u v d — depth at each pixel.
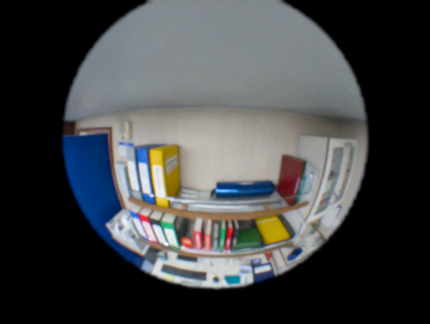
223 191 0.641
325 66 0.141
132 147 0.536
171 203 0.549
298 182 0.507
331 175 0.504
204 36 0.145
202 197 0.679
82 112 0.509
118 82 0.269
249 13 0.084
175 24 0.107
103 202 0.583
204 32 0.135
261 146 0.759
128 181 0.551
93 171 0.559
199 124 0.762
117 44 0.105
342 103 0.295
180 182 0.793
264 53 0.180
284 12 0.059
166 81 0.338
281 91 0.383
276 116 0.742
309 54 0.133
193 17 0.097
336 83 0.180
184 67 0.257
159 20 0.089
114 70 0.191
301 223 0.461
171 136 0.773
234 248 0.482
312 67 0.172
